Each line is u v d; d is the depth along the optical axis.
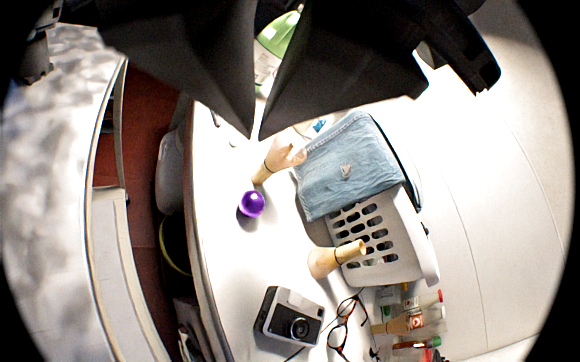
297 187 0.416
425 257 0.212
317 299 0.283
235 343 0.156
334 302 0.307
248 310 0.194
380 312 0.409
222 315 0.169
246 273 0.224
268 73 0.453
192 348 0.306
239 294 0.199
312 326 0.204
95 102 0.127
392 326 0.290
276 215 0.323
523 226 0.172
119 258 0.439
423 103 0.483
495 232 0.258
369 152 0.295
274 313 0.182
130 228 0.731
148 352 0.324
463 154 0.373
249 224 0.271
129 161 0.876
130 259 0.530
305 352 0.203
